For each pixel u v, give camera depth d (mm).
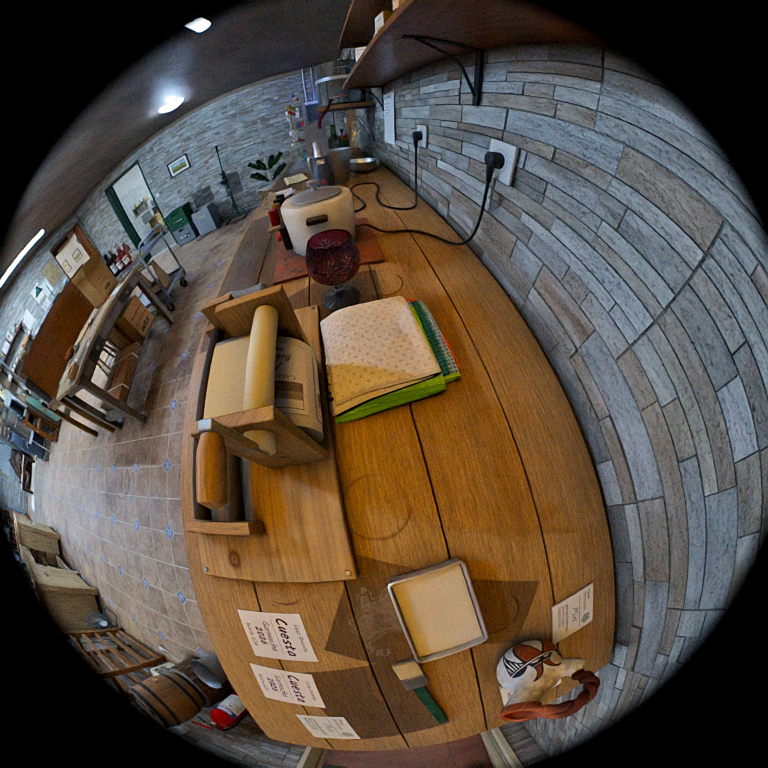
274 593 203
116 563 608
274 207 579
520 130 200
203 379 291
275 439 166
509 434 298
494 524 244
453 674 137
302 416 218
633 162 74
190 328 1617
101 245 1705
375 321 346
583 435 299
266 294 202
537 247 313
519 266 378
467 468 280
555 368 354
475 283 440
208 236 2634
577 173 162
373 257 473
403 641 174
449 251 497
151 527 852
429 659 144
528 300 386
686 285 87
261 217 686
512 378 338
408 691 125
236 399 197
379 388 299
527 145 208
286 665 142
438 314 399
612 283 193
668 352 133
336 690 124
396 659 159
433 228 556
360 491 272
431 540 241
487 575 213
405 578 203
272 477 264
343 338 335
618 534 199
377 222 578
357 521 254
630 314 178
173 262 2404
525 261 356
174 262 2394
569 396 328
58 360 534
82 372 612
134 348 1192
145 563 707
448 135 384
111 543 683
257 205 2938
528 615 173
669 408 137
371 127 967
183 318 1696
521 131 199
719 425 61
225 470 98
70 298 597
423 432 305
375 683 135
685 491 96
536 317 376
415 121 489
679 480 110
